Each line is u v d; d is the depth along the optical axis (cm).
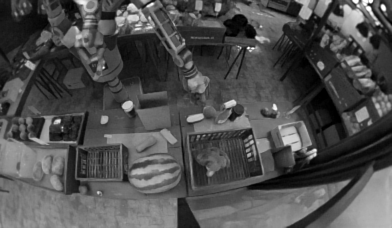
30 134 72.2
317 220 16.0
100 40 55.2
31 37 169.3
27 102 189.7
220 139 93.8
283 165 77.9
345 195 17.5
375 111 73.7
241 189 124.3
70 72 200.2
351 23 426.3
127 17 144.4
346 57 107.5
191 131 95.5
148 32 141.5
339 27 511.0
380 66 293.5
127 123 91.2
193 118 95.9
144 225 127.6
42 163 57.7
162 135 88.0
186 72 78.4
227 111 85.1
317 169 76.4
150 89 215.4
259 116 104.0
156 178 59.2
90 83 216.8
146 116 73.1
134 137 87.0
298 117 207.4
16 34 221.0
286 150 76.4
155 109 68.6
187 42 160.6
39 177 54.9
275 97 223.9
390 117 22.5
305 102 206.0
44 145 64.9
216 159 71.1
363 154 38.9
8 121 79.6
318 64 153.3
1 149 44.6
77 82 197.9
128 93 175.6
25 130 78.0
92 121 89.9
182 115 100.8
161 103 81.7
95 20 50.7
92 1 44.6
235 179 80.1
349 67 99.0
